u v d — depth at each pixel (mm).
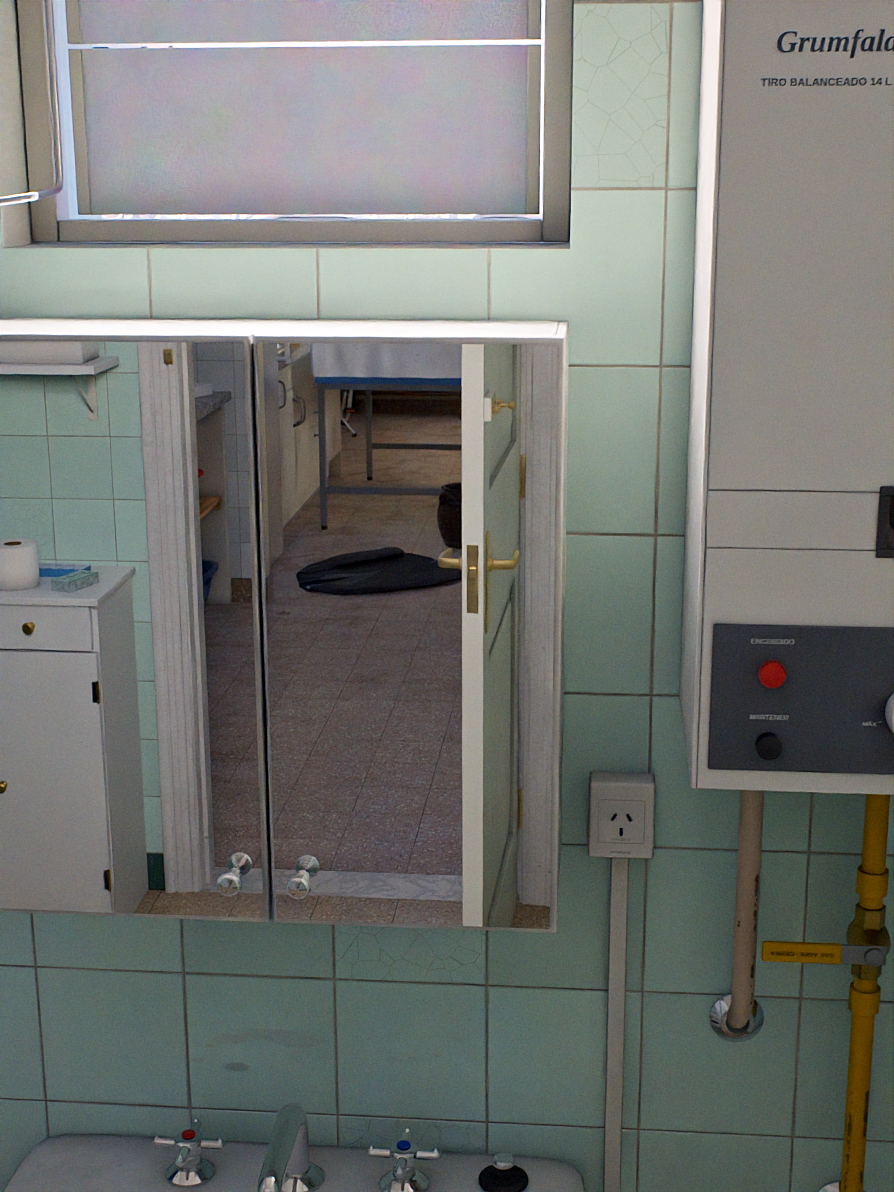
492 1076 1629
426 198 1504
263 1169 1476
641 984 1590
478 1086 1634
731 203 1172
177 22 1484
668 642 1499
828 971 1568
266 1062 1649
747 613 1247
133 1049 1659
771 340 1194
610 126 1389
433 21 1464
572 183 1404
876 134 1151
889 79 1141
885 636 1239
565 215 1479
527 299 1432
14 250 1462
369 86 1483
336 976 1617
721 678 1259
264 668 1453
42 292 1469
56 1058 1670
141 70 1498
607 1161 1628
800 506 1223
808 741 1266
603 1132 1634
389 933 1600
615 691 1516
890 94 1143
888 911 1547
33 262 1463
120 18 1488
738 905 1495
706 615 1250
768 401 1205
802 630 1244
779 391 1202
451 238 1493
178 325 1396
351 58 1478
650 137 1388
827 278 1179
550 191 1475
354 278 1441
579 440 1460
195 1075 1660
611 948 1569
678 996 1589
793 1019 1584
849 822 1528
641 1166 1640
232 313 1459
